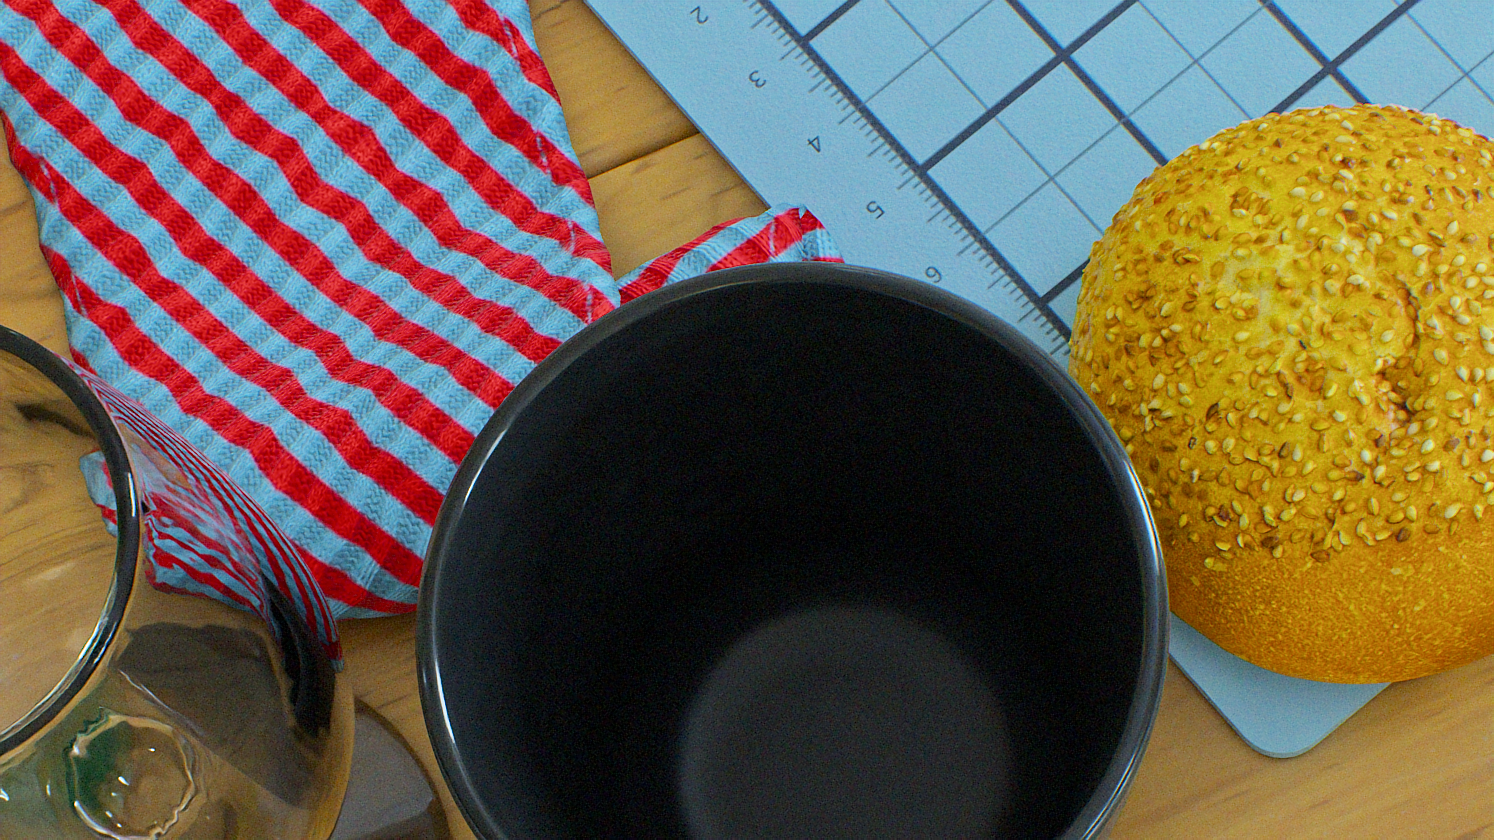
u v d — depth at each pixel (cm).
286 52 59.7
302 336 58.0
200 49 59.9
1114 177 57.5
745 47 58.8
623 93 59.3
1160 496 53.6
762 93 58.6
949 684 55.6
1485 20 57.3
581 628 53.3
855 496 54.1
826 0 58.8
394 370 56.8
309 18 59.8
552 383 49.4
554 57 59.6
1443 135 54.2
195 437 57.3
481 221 58.5
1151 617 47.6
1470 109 57.0
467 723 49.0
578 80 59.4
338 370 57.3
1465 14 57.4
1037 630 54.3
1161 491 53.5
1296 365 52.7
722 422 52.1
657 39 59.1
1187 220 53.9
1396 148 53.8
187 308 58.7
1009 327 48.7
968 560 54.6
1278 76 57.5
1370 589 52.8
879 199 57.9
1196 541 53.4
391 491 55.9
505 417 49.3
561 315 56.3
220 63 59.8
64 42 60.3
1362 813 55.0
